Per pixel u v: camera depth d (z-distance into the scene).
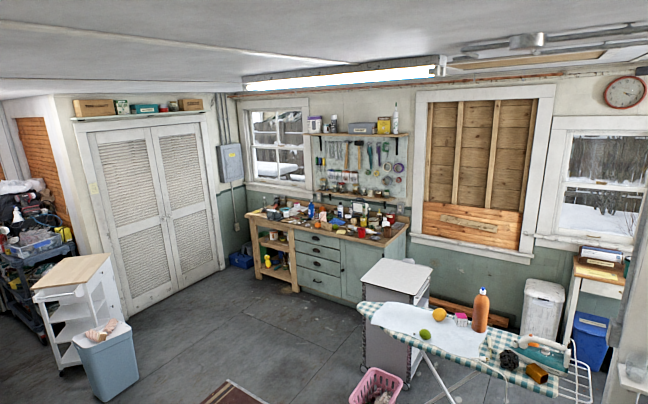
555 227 2.965
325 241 3.668
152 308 3.955
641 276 1.381
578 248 2.864
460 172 3.325
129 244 3.698
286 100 4.202
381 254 3.305
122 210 3.602
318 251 3.744
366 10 0.673
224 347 3.261
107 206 3.456
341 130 3.892
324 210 4.189
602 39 1.249
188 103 3.927
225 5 0.593
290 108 4.240
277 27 0.786
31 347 3.392
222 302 4.007
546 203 2.910
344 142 3.867
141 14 0.624
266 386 2.788
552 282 3.056
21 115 3.538
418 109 3.321
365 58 1.482
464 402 2.557
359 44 1.091
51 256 3.365
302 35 0.896
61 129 3.054
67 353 3.099
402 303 2.299
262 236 5.000
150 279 3.952
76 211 3.345
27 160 3.897
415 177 3.513
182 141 4.079
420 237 3.654
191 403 2.663
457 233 3.433
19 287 3.332
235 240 5.049
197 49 1.036
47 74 1.500
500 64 2.098
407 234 3.752
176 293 4.249
